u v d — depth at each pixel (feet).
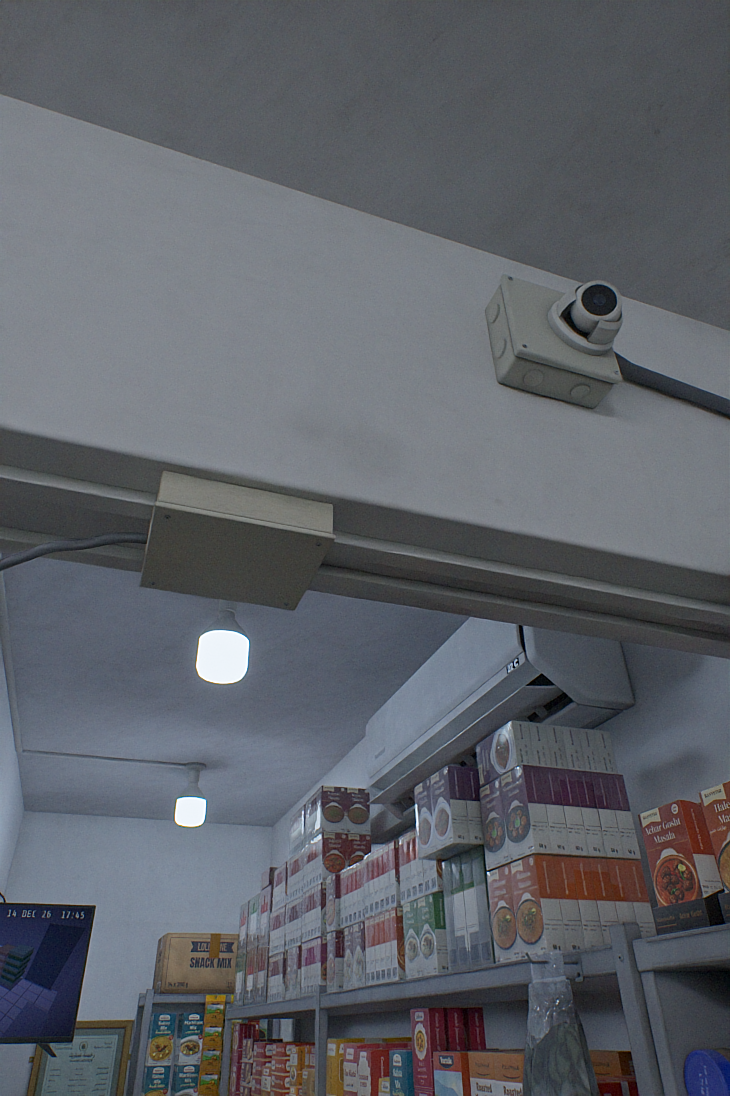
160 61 2.893
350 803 7.507
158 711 8.661
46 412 2.216
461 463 2.725
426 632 7.061
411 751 6.226
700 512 3.064
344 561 2.780
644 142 3.188
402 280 3.241
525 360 2.956
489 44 2.861
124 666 7.597
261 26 2.798
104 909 11.960
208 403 2.458
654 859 2.985
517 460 2.843
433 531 2.623
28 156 2.832
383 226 3.429
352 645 7.272
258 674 7.819
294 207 3.263
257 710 8.685
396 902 5.261
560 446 2.983
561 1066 2.847
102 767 10.415
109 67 2.908
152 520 2.288
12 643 7.115
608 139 3.175
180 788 11.358
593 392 3.106
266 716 8.853
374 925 5.563
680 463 3.208
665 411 3.393
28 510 2.480
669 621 3.233
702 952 2.588
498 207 3.429
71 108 3.033
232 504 2.327
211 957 11.127
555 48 2.877
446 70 2.936
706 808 2.791
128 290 2.620
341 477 2.482
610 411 3.241
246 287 2.852
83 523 2.548
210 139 3.147
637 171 3.295
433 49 2.873
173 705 8.511
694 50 2.891
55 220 2.688
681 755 4.228
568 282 3.739
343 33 2.822
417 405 2.818
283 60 2.897
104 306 2.537
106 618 6.722
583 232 3.543
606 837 3.927
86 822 12.559
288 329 2.802
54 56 2.872
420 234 3.502
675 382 3.407
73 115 3.057
